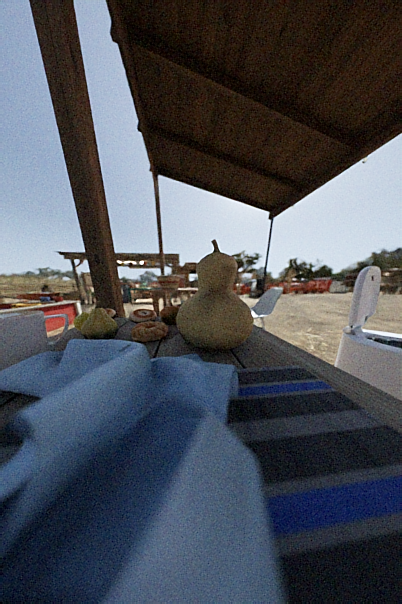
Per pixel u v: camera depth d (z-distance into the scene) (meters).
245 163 2.056
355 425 0.114
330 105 1.308
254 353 0.237
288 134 1.604
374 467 0.087
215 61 1.205
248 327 0.217
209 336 0.205
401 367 0.516
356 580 0.054
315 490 0.078
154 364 0.178
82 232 0.601
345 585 0.053
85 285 4.846
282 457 0.093
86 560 0.051
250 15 0.973
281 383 0.163
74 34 0.479
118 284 0.744
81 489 0.060
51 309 1.949
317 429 0.111
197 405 0.075
